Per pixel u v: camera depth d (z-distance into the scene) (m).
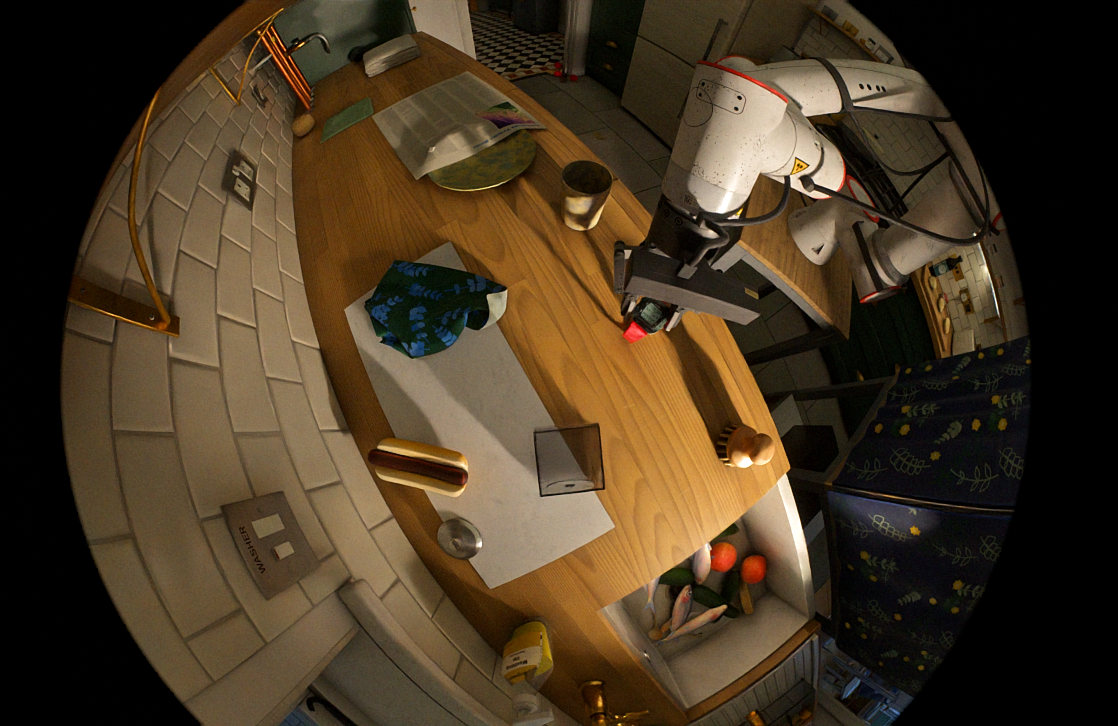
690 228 0.226
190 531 0.089
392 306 0.409
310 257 0.448
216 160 0.173
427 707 0.193
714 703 0.362
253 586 0.122
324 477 0.301
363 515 0.335
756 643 0.471
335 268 0.445
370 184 0.466
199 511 0.108
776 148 0.140
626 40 1.019
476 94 0.499
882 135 0.401
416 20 0.674
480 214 0.456
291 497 0.230
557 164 0.471
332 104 0.514
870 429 0.473
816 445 0.844
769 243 0.488
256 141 0.295
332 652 0.150
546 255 0.449
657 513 0.410
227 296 0.223
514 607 0.391
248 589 0.115
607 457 0.419
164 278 0.109
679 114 1.152
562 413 0.424
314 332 0.426
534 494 0.410
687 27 0.617
